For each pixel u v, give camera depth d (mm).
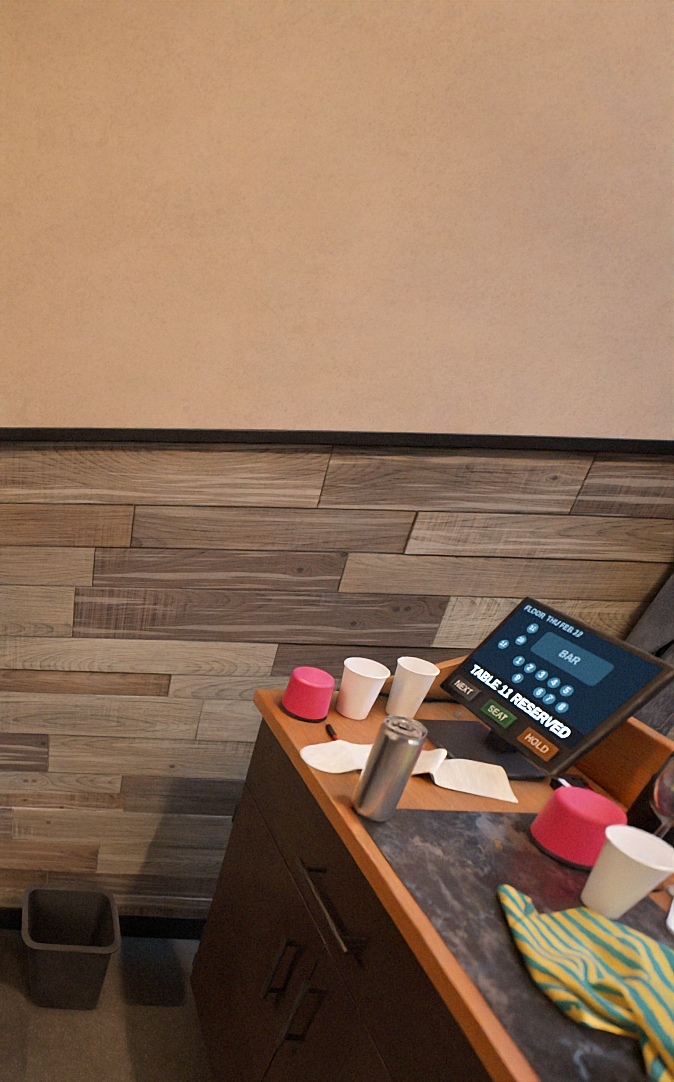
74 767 1466
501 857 707
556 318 927
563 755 767
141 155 872
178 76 823
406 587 1168
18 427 1074
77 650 1296
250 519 1126
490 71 788
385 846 728
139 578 1204
